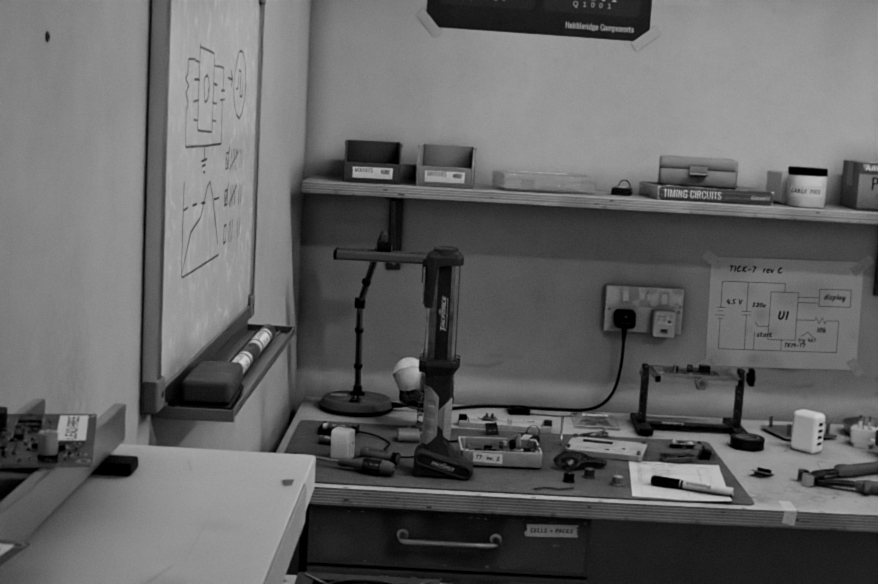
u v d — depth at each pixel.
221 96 1.499
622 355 2.501
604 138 2.481
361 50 2.462
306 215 2.504
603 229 2.504
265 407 2.115
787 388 2.543
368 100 2.474
